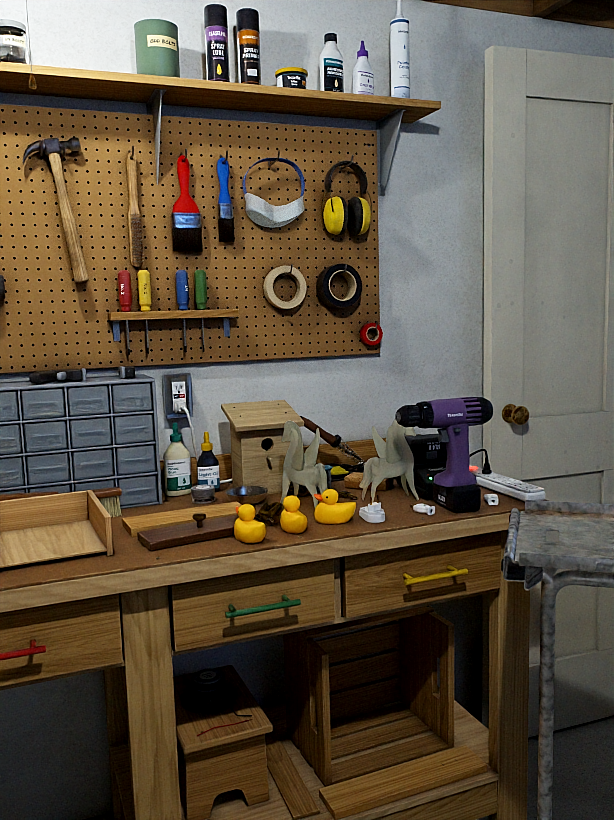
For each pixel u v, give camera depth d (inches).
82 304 69.23
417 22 79.60
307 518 61.67
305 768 69.23
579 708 89.71
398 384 83.90
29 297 67.44
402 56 74.79
